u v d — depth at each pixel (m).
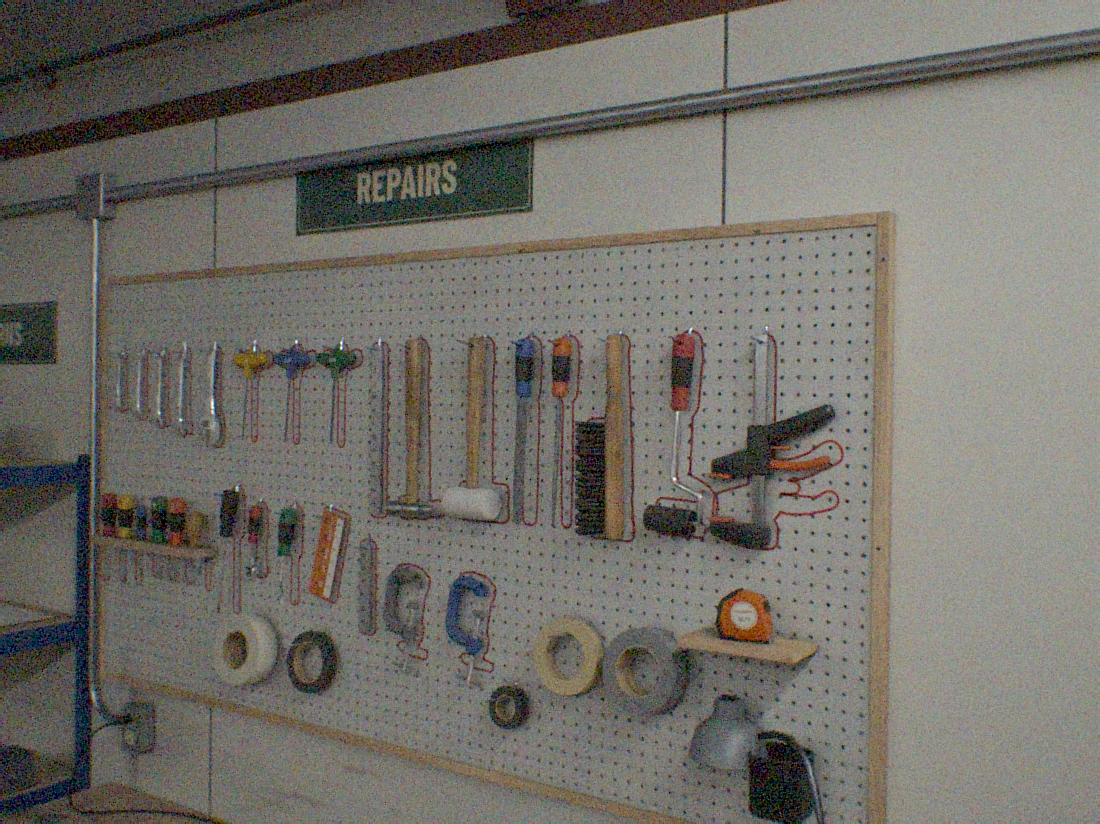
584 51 1.840
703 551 1.687
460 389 1.960
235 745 2.348
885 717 1.538
